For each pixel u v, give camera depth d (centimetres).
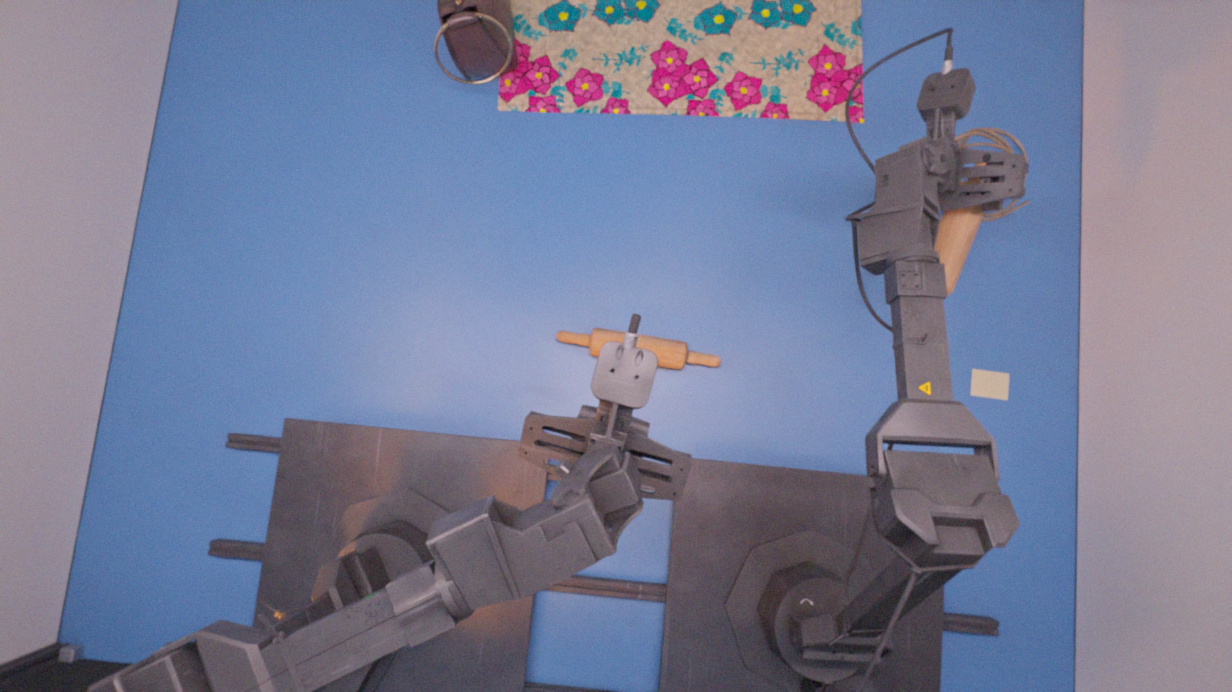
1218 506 69.4
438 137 96.6
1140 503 79.5
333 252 94.5
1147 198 83.0
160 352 92.8
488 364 92.6
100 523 90.0
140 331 93.2
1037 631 88.2
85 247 86.6
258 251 94.5
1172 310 77.6
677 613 86.0
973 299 93.6
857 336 93.0
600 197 95.4
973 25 98.6
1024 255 94.3
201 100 97.3
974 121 96.8
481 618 85.9
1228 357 69.9
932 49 98.1
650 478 54.6
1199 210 75.2
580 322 93.3
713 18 98.3
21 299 78.1
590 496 44.4
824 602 78.2
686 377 92.3
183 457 91.1
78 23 82.3
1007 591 88.8
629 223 95.0
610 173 95.9
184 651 43.7
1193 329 74.5
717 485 87.9
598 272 94.1
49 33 78.4
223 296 93.8
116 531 89.9
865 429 91.4
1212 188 73.8
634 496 47.6
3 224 75.0
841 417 91.6
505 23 88.3
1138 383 81.6
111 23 87.3
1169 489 75.6
